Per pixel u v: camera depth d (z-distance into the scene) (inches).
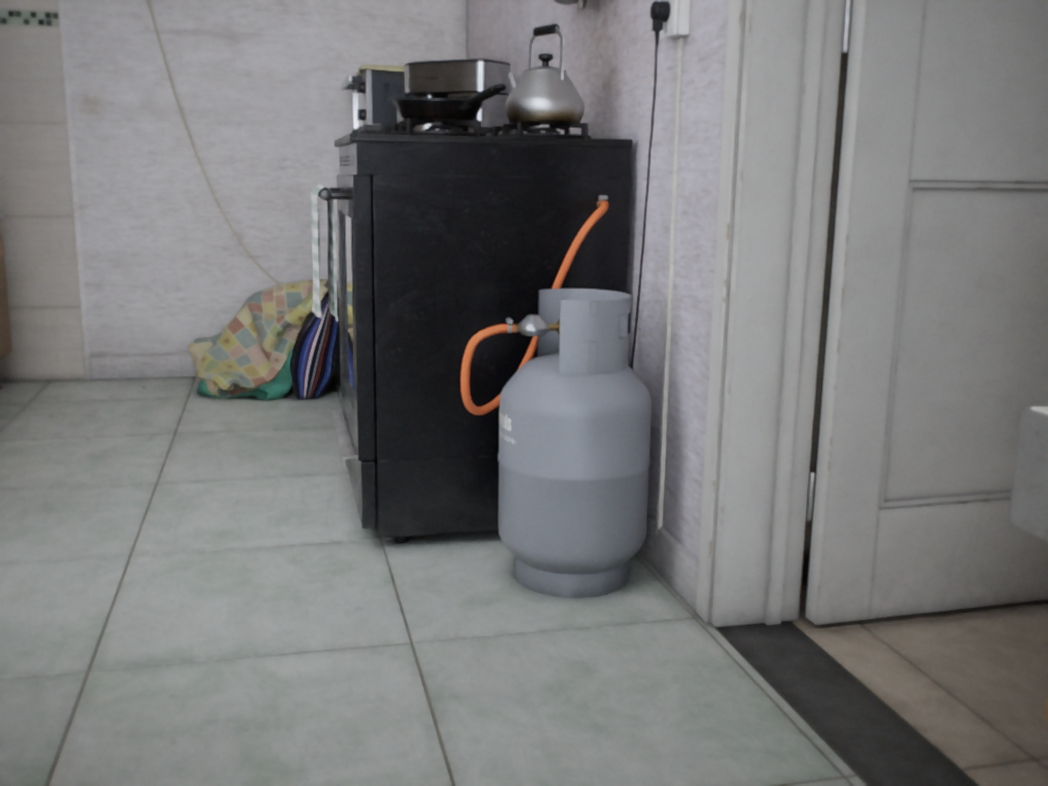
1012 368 74.37
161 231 154.99
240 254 158.24
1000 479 76.12
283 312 152.10
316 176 158.41
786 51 66.42
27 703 62.33
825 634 73.30
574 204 85.80
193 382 156.13
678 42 76.44
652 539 85.42
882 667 68.48
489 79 117.69
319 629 72.91
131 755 56.98
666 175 80.42
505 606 77.23
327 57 155.24
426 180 82.65
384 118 133.04
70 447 118.95
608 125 93.92
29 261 151.43
